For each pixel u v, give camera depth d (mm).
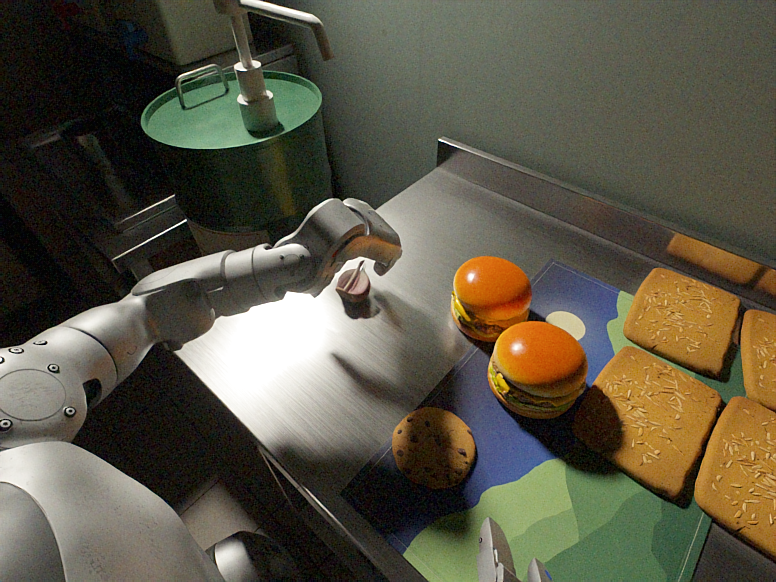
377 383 534
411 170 962
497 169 766
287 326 599
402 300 625
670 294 600
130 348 360
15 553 192
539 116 696
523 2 617
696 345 542
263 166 659
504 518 425
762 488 427
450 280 650
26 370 276
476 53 707
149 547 243
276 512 1262
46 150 1187
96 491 243
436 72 778
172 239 964
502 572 284
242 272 417
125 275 1639
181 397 1528
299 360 560
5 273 1560
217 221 720
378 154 1006
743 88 510
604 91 611
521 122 722
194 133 675
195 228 769
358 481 453
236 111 724
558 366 448
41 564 193
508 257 680
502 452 469
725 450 452
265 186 683
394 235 517
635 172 645
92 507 232
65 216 995
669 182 621
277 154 659
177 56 874
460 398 514
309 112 713
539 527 418
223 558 562
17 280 1600
